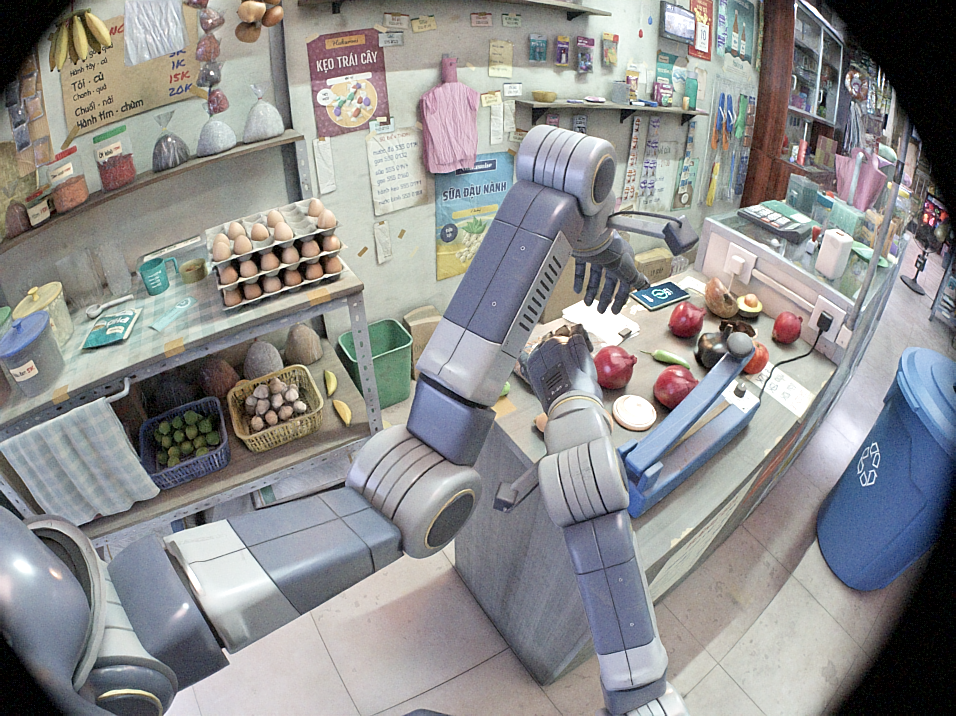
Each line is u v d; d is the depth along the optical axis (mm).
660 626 1089
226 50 999
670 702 330
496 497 456
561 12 1416
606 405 747
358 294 1069
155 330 930
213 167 1190
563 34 1483
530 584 833
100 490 880
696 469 611
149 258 1100
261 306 983
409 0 1165
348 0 1070
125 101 913
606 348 752
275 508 308
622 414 711
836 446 1525
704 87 2007
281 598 253
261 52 1059
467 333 340
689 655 997
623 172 2069
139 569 210
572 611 704
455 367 338
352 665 1051
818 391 742
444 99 1401
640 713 333
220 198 1257
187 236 1261
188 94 1015
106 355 861
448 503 350
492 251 343
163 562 216
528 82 1553
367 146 1415
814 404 830
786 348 857
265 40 1042
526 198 337
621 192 2138
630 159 2024
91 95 837
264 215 1091
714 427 621
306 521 308
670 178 2270
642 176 2141
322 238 1032
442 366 339
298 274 1006
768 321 942
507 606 1006
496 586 1026
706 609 1103
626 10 1522
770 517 1320
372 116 1360
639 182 2165
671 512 574
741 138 2441
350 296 1060
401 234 1676
